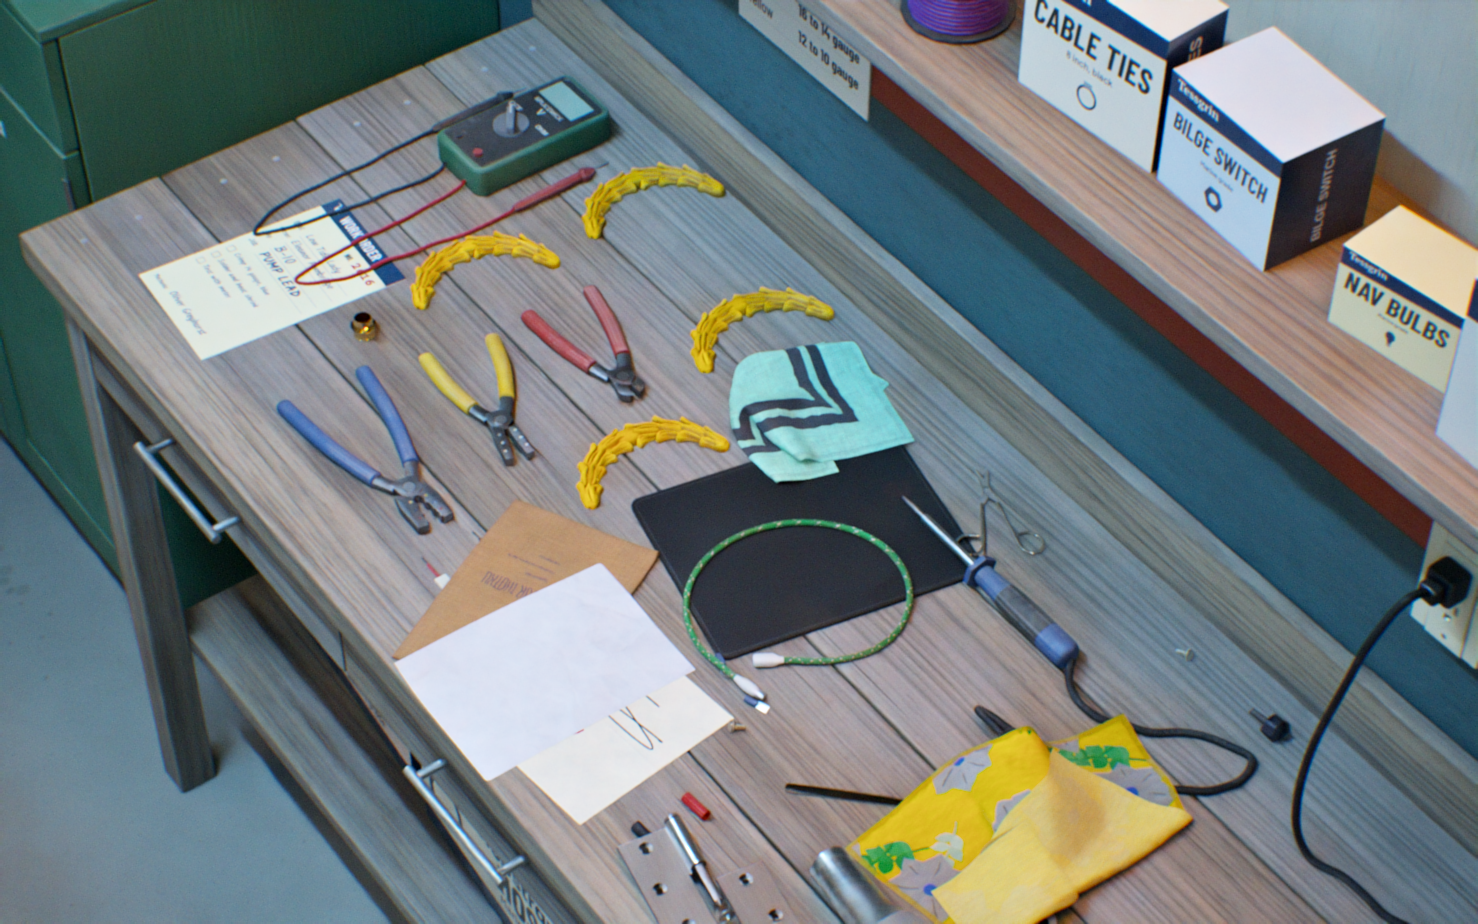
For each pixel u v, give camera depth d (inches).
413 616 100.85
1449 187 82.12
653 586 101.83
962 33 88.38
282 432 106.99
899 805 95.07
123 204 115.69
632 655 99.50
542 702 97.87
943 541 102.36
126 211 115.40
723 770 96.24
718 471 105.67
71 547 147.99
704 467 105.81
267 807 136.68
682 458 106.12
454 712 97.83
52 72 115.97
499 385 108.03
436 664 99.06
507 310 111.55
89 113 118.18
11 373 142.45
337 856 134.74
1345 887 93.13
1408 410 77.65
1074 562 102.66
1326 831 94.64
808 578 101.86
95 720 140.28
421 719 98.83
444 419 107.49
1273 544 96.85
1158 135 83.35
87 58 116.48
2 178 128.07
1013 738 95.33
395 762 125.99
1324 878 93.36
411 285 112.15
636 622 100.50
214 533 108.53
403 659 98.97
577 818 94.84
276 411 107.74
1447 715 93.06
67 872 134.16
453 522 103.91
